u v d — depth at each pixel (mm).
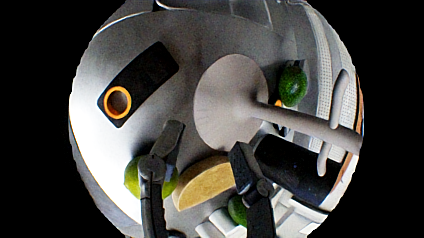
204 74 145
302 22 219
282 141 234
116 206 209
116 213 205
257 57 198
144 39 98
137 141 124
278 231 586
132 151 122
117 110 102
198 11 118
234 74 164
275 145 230
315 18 164
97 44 59
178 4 187
